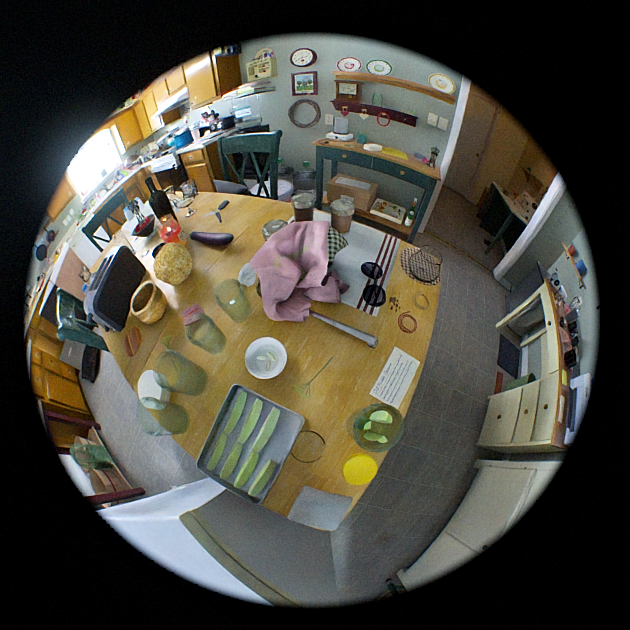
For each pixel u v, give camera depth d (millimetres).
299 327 481
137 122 870
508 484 368
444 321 1305
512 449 577
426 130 809
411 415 1045
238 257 583
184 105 978
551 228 573
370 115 918
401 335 467
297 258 496
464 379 1110
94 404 966
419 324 478
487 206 1589
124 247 438
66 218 820
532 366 925
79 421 613
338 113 1004
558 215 422
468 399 1044
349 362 443
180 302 521
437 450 921
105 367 1151
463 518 474
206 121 1223
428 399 1079
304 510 282
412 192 1410
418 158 1006
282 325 484
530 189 855
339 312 496
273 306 438
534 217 714
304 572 193
